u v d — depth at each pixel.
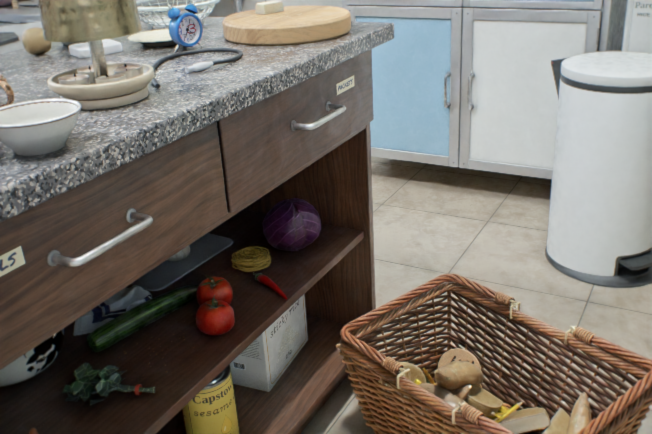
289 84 1.081
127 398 1.071
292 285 1.355
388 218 2.508
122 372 1.112
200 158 0.960
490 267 2.146
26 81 1.082
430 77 2.505
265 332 1.420
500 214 2.487
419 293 1.556
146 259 0.895
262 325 1.238
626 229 1.966
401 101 2.596
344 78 1.293
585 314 1.886
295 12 1.349
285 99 1.127
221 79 1.023
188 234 0.962
